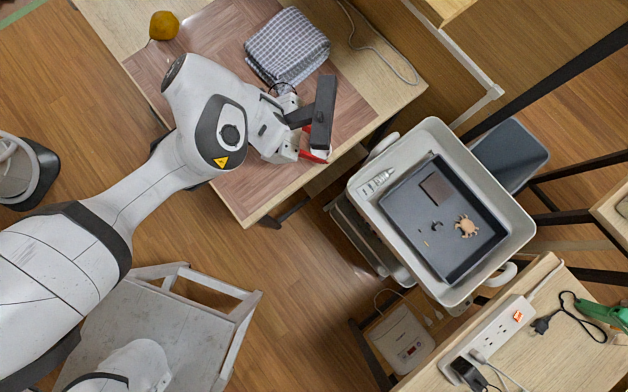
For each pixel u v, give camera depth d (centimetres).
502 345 64.5
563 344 64.6
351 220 102.7
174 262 126.3
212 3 78.5
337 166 124.8
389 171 74.4
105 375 62.8
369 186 75.0
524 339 64.8
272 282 136.0
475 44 56.9
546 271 67.2
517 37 49.6
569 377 63.5
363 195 75.5
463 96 68.1
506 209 72.5
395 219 74.4
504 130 118.7
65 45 155.9
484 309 66.6
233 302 134.5
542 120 149.8
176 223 140.4
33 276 23.9
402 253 73.4
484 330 62.6
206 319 82.3
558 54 46.2
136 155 146.0
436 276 72.5
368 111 73.5
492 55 55.5
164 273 112.2
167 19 71.4
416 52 71.4
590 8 39.4
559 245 138.7
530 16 45.9
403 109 92.1
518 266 75.8
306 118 48.0
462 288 68.3
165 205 141.8
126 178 42.0
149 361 75.2
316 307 134.2
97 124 148.6
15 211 140.5
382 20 74.0
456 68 64.5
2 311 22.4
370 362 86.0
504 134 120.0
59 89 151.7
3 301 22.5
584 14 40.3
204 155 39.6
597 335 65.0
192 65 40.0
